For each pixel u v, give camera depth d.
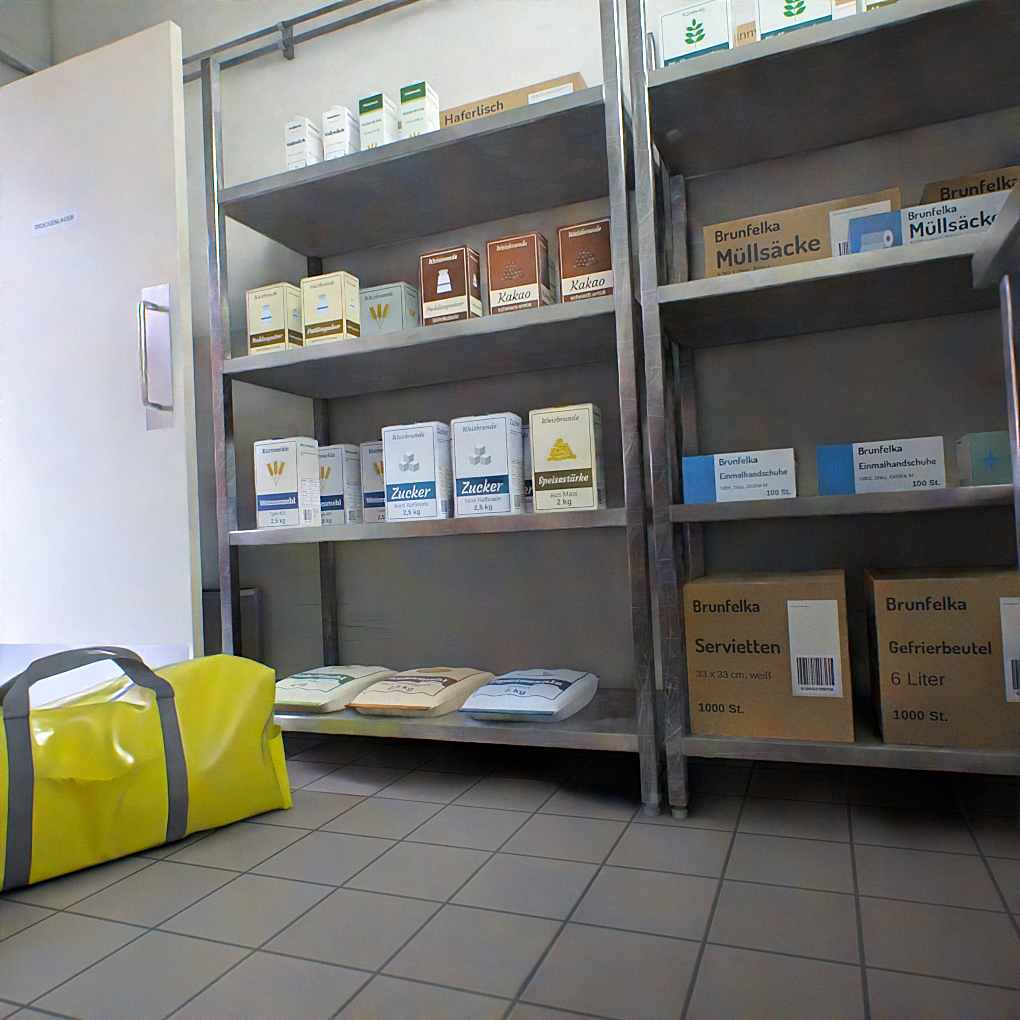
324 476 2.156
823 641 1.423
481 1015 0.910
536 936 1.084
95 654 1.483
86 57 2.228
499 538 2.146
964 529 1.718
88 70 2.225
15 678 1.458
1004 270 0.908
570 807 1.588
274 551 2.441
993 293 1.572
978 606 1.335
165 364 2.101
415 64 2.262
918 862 1.257
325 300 1.924
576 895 1.201
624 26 2.023
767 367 1.880
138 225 2.145
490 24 2.171
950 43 1.440
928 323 1.748
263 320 1.992
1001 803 1.494
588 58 2.060
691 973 0.975
